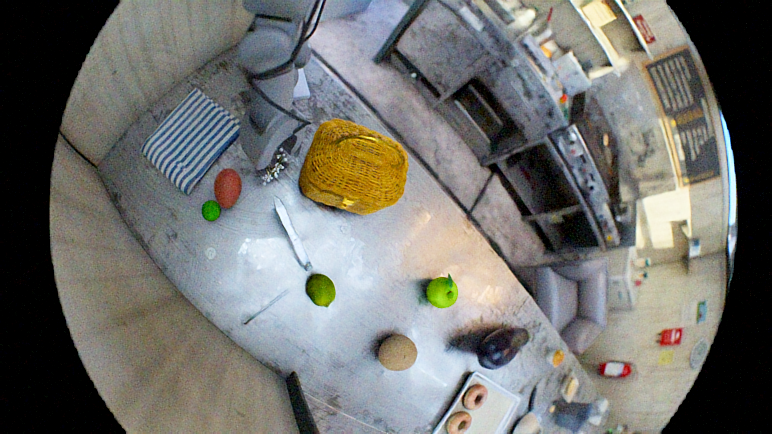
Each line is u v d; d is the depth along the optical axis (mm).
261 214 500
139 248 344
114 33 144
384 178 481
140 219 367
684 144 1095
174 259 396
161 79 369
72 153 183
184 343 256
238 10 409
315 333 508
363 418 509
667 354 1209
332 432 468
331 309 534
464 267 720
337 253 563
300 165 556
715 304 839
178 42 333
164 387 143
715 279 993
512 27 1308
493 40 1293
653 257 1994
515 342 627
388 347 530
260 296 471
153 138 386
